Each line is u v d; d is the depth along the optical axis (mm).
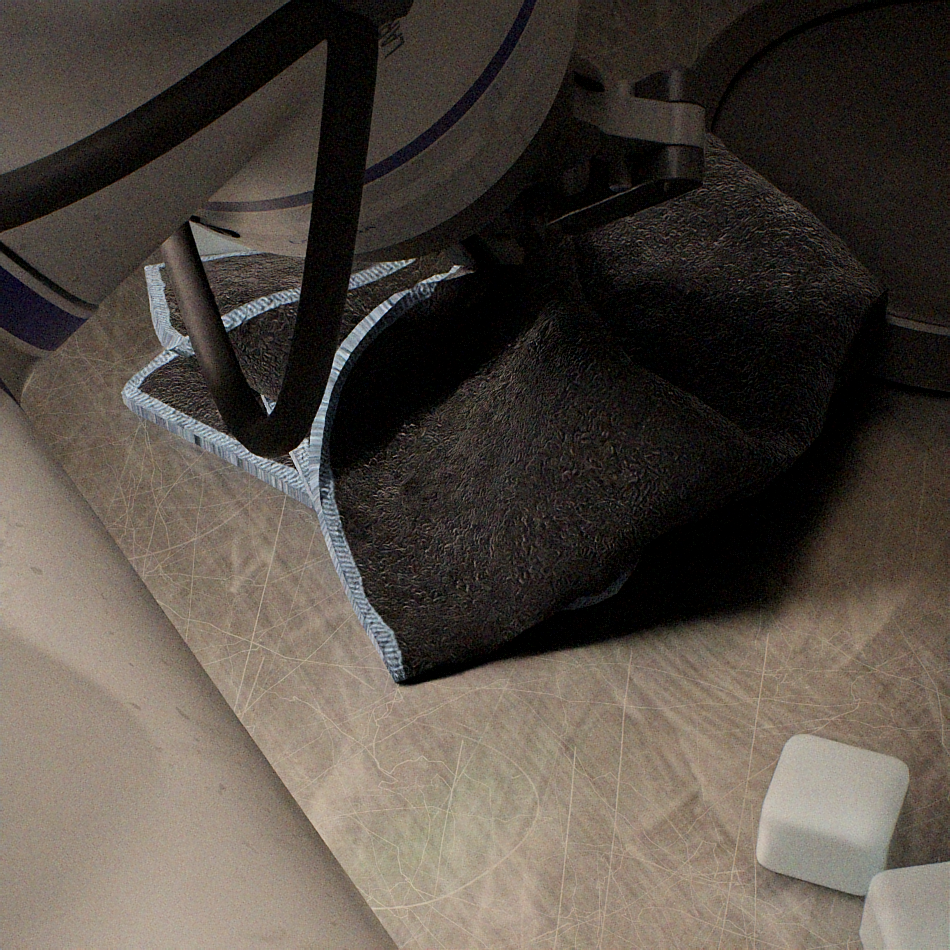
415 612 606
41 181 290
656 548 629
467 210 476
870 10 753
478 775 583
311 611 620
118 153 293
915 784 575
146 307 700
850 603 613
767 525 632
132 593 286
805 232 640
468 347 644
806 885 558
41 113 313
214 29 312
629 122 517
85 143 293
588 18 781
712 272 642
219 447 655
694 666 602
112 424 669
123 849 237
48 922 224
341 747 591
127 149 294
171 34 310
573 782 581
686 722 591
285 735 594
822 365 616
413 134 384
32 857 226
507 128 423
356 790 582
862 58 734
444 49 364
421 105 375
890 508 634
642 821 572
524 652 608
